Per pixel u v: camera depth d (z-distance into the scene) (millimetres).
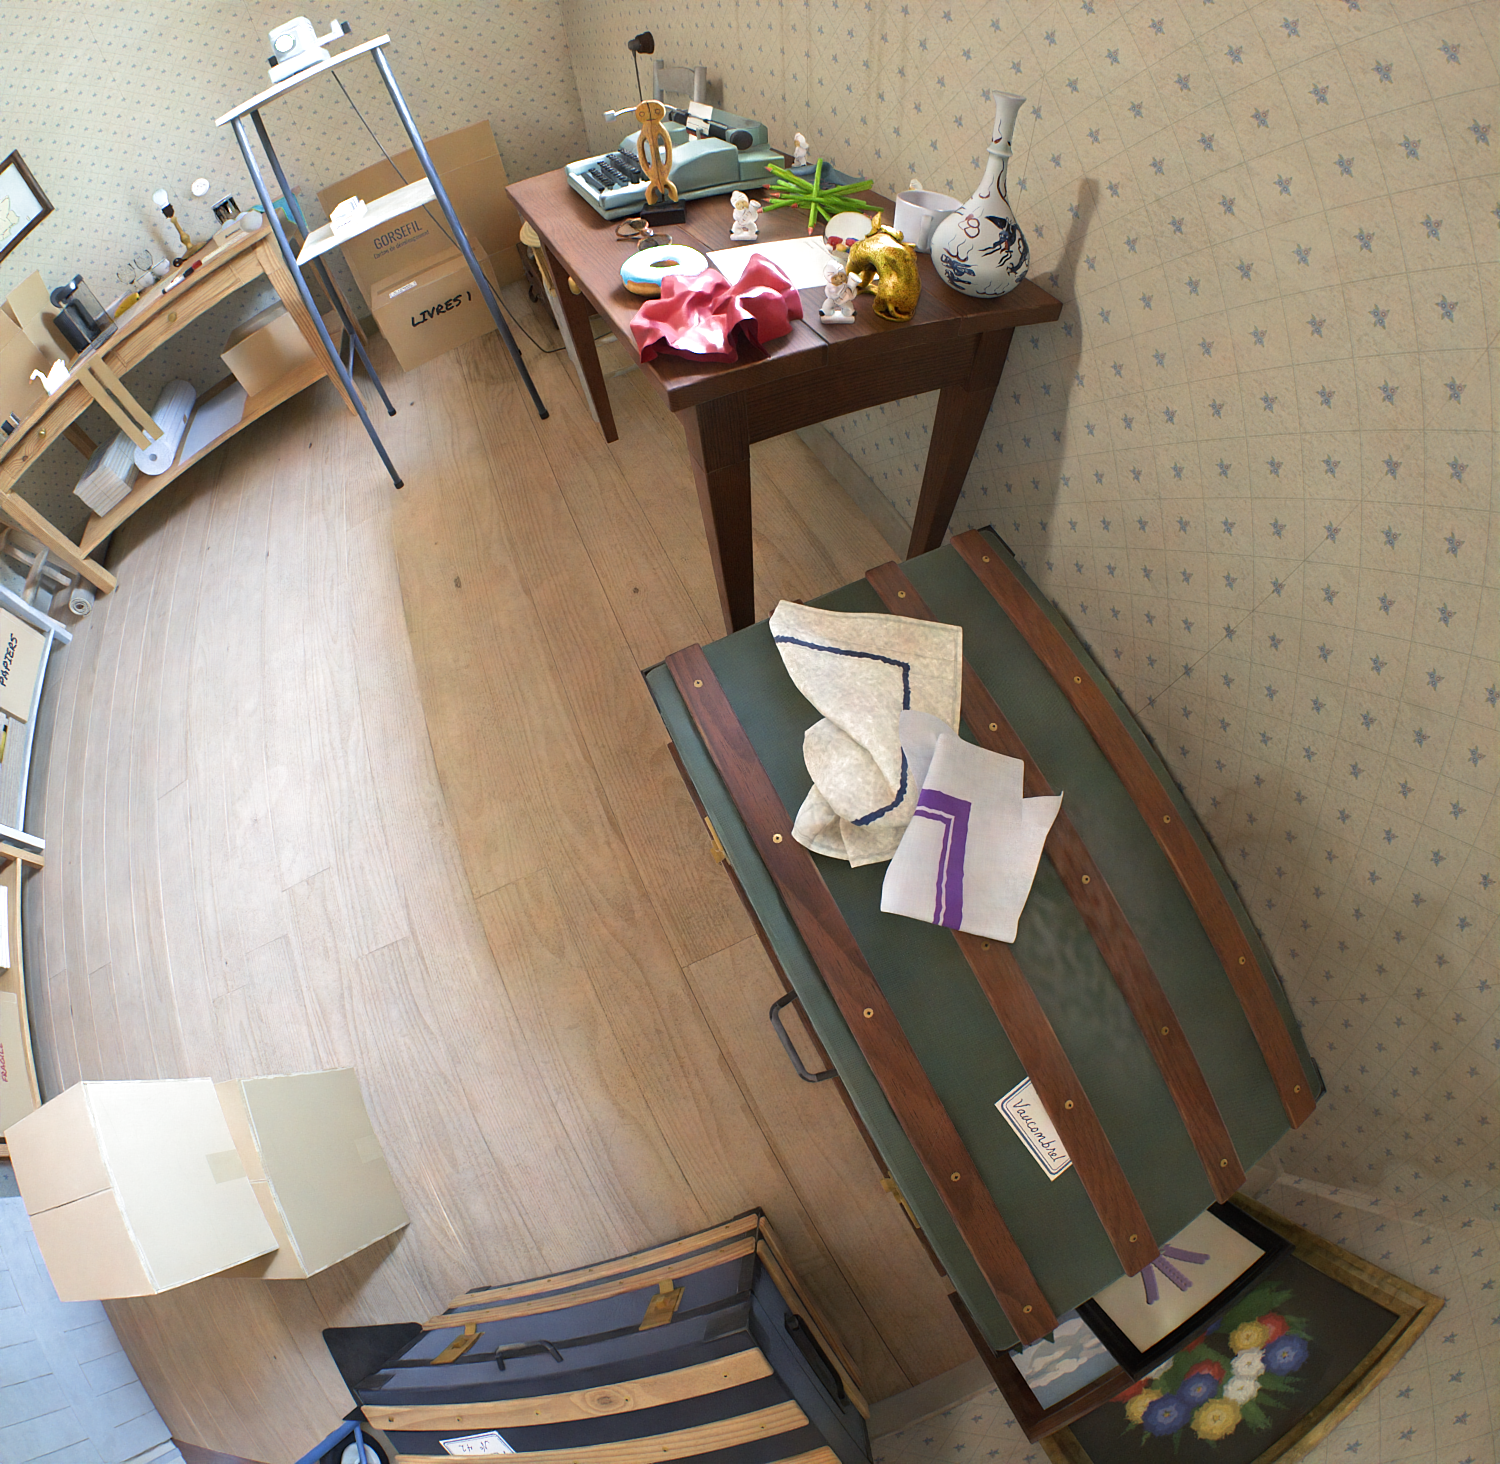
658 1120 886
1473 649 274
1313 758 505
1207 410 464
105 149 590
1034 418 723
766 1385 409
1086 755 591
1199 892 513
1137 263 433
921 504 939
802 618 648
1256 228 290
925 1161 442
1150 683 747
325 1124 756
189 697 1282
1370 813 438
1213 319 395
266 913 1041
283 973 989
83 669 1390
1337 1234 421
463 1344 507
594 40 1080
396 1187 824
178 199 966
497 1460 337
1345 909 496
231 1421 464
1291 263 282
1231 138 246
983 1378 592
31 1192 288
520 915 1034
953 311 523
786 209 654
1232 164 265
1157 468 571
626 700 1190
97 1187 323
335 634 1312
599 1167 853
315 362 1543
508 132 1485
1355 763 447
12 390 810
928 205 568
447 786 1138
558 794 1120
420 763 1160
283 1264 504
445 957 1005
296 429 1729
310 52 482
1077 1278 380
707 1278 596
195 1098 563
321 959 1003
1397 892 413
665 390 483
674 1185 839
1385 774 409
